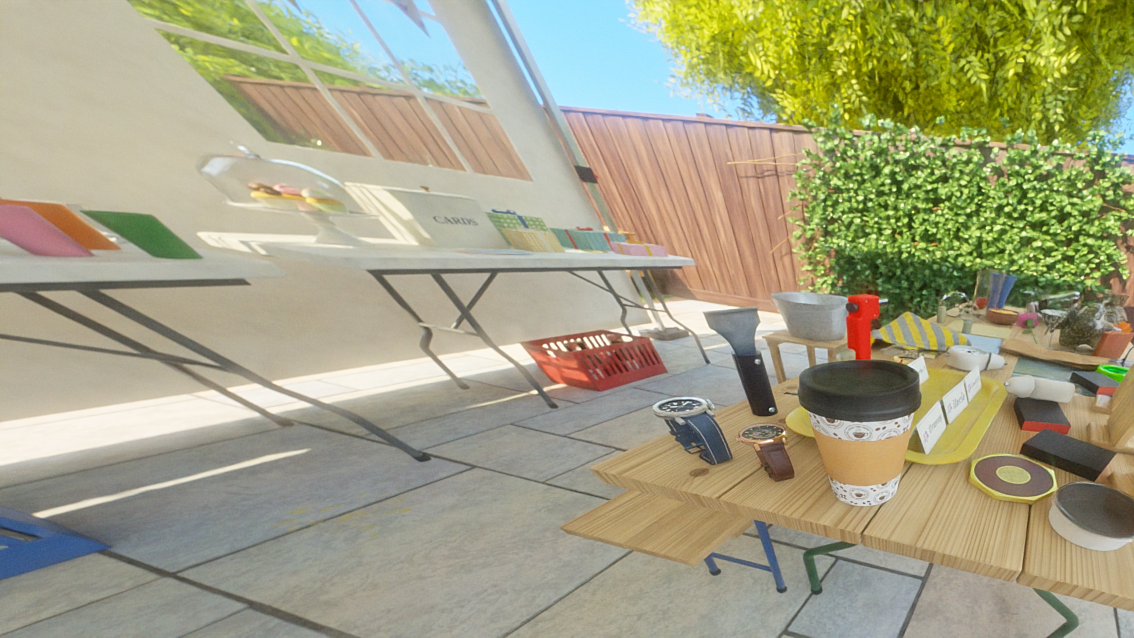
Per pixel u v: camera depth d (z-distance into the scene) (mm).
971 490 353
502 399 1624
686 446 359
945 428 458
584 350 1663
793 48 4750
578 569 917
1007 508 334
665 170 3076
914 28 4126
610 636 783
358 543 913
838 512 304
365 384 1606
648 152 2997
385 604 790
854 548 1082
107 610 721
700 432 302
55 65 933
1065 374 753
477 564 899
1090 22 4679
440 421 1420
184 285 792
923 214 2744
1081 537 289
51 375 1043
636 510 604
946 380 623
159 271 743
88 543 808
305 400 997
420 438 1313
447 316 1701
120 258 732
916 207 2835
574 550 966
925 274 3090
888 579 996
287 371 1376
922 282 3122
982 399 567
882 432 238
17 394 1014
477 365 1906
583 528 559
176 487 1003
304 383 1557
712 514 616
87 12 944
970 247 2826
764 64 4684
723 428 404
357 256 1013
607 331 1961
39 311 1006
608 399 1736
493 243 1441
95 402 1105
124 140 1025
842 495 305
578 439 1424
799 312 1749
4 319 975
